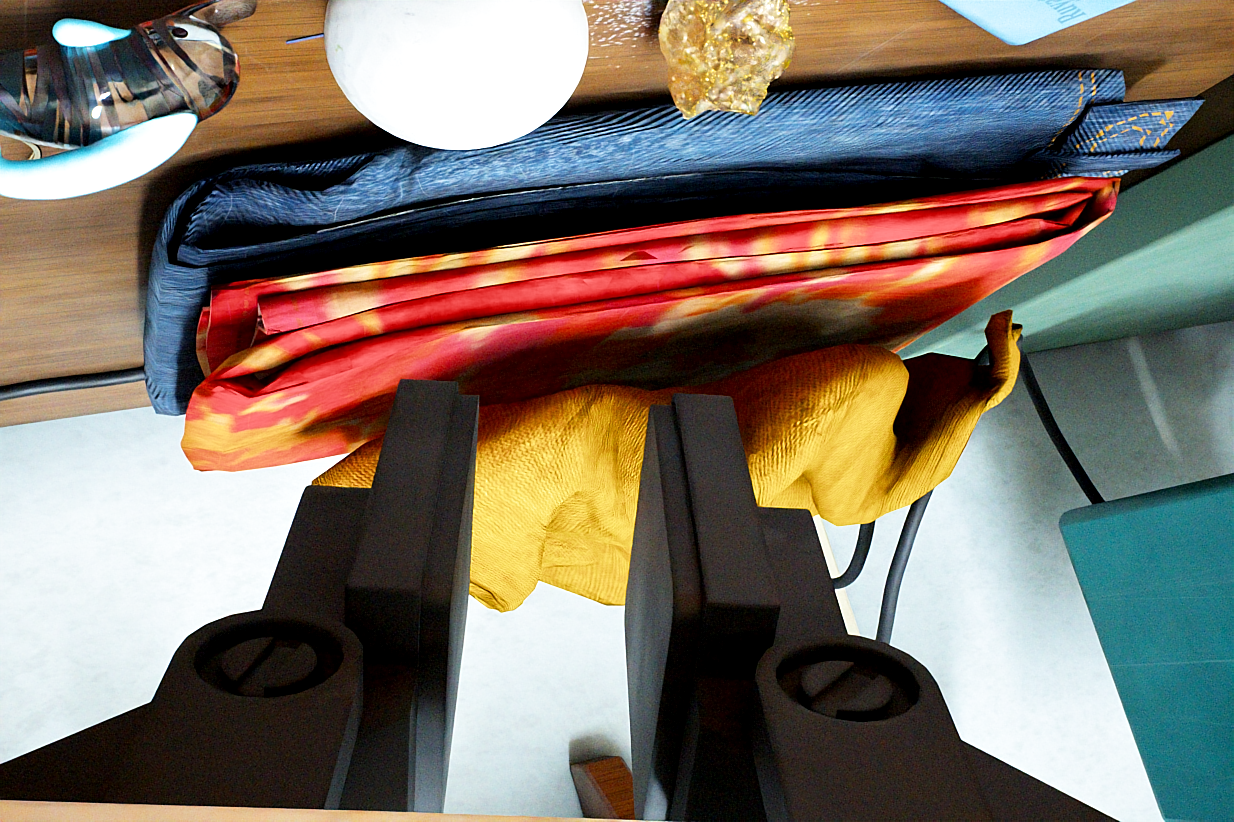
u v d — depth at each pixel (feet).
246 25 0.880
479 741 1.986
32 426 1.921
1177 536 1.745
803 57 1.130
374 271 1.060
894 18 1.088
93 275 1.303
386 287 1.061
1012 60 1.240
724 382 1.310
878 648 0.337
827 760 0.299
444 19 0.742
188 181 1.120
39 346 1.500
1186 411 2.472
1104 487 2.385
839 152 1.201
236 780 0.281
